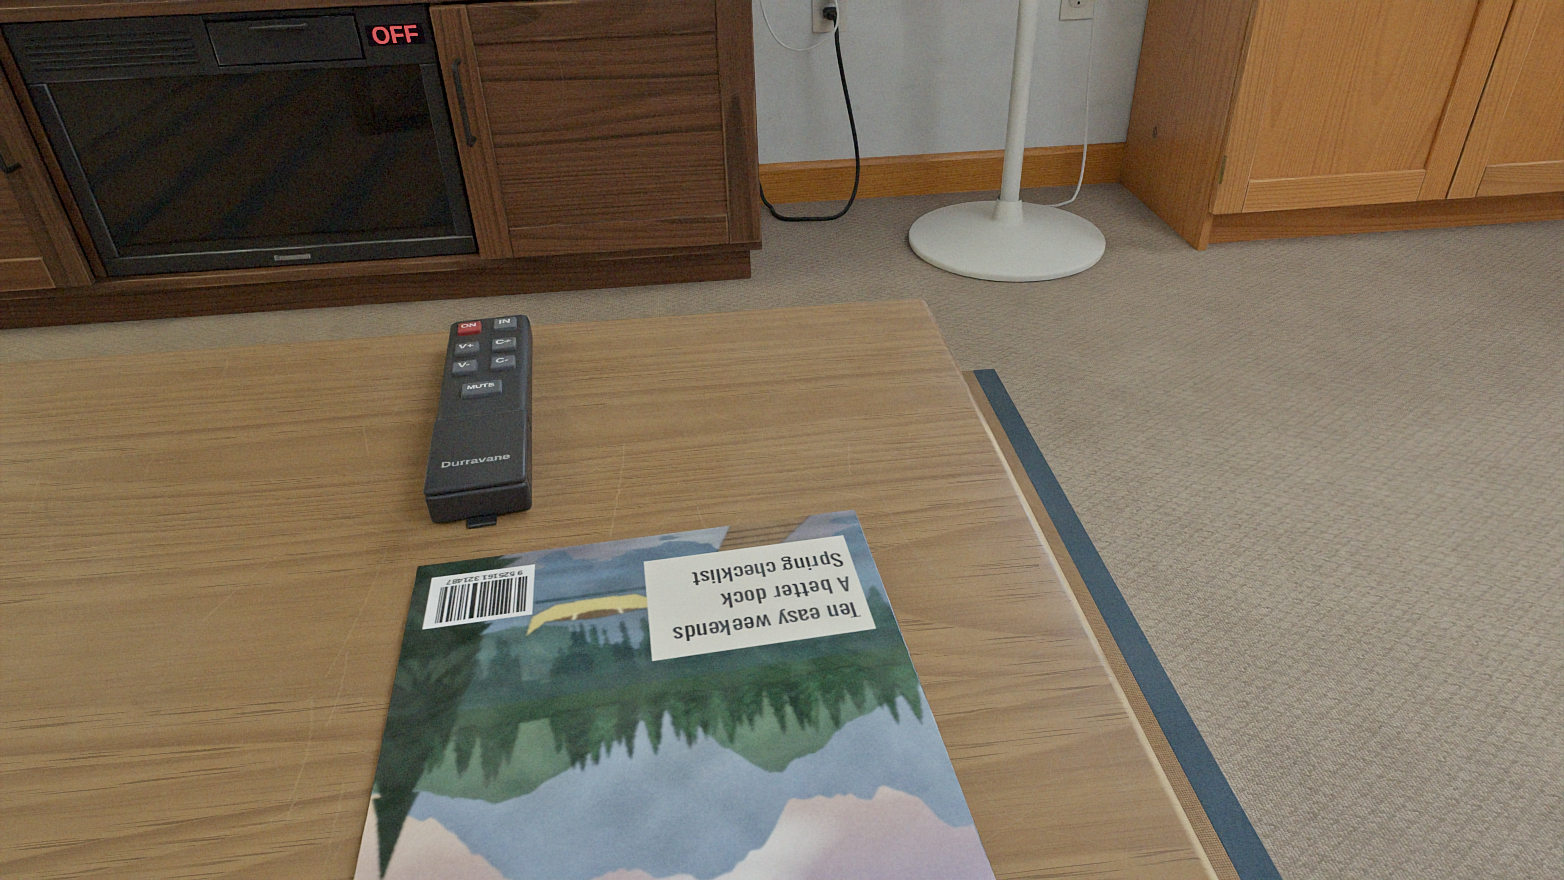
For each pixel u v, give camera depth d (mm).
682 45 1546
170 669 420
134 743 388
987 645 419
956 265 1807
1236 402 1426
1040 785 360
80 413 598
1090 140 2149
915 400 584
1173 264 1825
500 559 468
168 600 456
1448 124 1761
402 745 378
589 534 488
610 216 1683
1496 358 1509
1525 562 1127
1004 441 1351
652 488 518
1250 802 877
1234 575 1123
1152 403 1430
